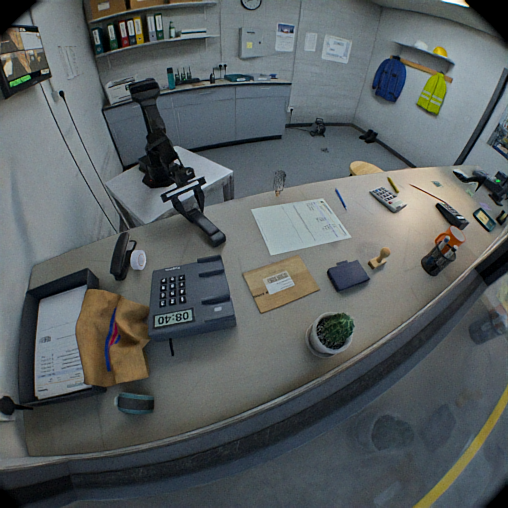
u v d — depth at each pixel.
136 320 0.475
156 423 0.359
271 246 0.634
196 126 2.366
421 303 0.534
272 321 0.504
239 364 0.444
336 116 3.457
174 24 1.547
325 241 0.654
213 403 0.394
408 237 0.688
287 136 3.118
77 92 1.102
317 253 0.627
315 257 0.618
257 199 0.759
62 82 0.846
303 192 0.796
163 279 0.515
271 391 0.412
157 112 0.558
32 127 0.599
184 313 0.447
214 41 1.887
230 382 0.421
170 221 0.686
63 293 0.503
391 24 1.801
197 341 0.470
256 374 0.433
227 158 2.617
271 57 2.275
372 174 0.925
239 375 0.430
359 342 0.474
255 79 2.172
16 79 0.338
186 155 1.045
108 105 1.765
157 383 0.409
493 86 1.118
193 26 1.644
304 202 0.759
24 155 0.558
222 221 0.690
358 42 2.260
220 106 2.265
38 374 0.365
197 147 2.673
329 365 0.444
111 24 1.134
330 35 2.118
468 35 0.969
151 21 1.288
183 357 0.447
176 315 0.443
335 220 0.712
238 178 2.346
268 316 0.511
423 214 0.777
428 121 2.261
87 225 1.130
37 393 0.337
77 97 1.107
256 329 0.492
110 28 1.164
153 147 0.558
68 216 0.912
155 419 0.364
